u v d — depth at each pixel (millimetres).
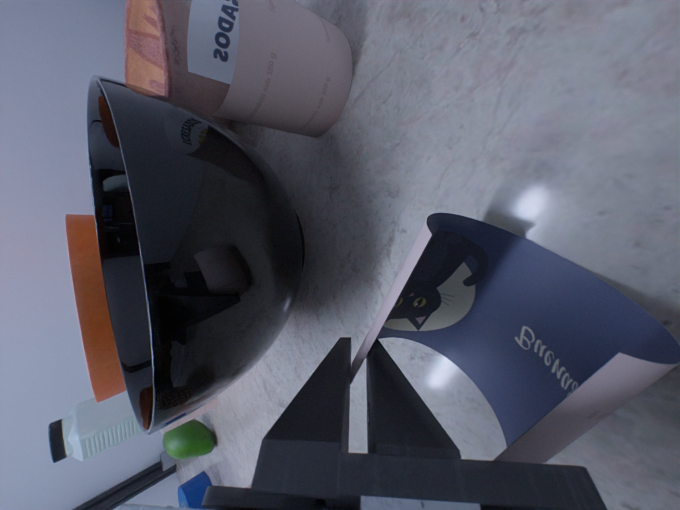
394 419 75
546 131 129
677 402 109
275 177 212
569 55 120
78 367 589
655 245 109
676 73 100
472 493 54
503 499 53
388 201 195
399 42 176
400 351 202
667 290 108
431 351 184
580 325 120
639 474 119
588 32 115
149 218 123
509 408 142
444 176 165
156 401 141
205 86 276
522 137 135
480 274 151
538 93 129
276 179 212
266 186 187
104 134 242
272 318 188
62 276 500
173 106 167
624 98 110
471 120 151
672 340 85
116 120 131
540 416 124
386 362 119
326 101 202
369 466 58
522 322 143
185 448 513
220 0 190
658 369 68
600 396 72
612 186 115
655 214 108
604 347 109
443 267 152
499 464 57
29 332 505
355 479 56
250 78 162
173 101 176
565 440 84
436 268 151
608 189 116
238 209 158
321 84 191
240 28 146
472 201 155
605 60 113
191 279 134
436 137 166
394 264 198
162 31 240
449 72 156
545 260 134
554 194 129
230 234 151
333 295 248
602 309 114
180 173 138
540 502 53
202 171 148
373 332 124
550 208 131
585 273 122
